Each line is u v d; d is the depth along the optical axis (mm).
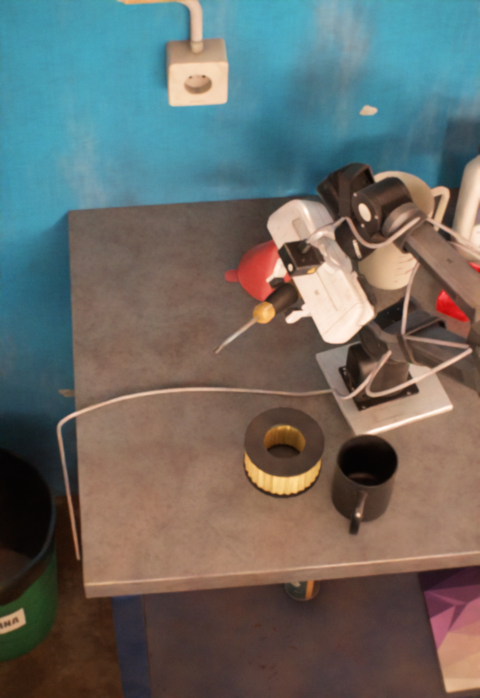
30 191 2169
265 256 2097
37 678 2680
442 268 1708
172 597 2589
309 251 1849
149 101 2042
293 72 2024
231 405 2007
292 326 2091
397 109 2107
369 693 2486
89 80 1995
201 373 2038
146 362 2046
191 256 2163
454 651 2536
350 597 2598
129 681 2214
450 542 1888
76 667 2697
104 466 1943
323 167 2196
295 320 1948
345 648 2537
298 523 1899
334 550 1877
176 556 1865
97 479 1930
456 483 1942
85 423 1983
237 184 2208
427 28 1978
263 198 2237
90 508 1904
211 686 2487
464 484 1941
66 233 2258
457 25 1978
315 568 1864
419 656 2531
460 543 1887
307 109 2089
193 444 1968
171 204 2224
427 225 1749
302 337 2080
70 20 1899
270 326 2090
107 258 2157
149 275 2140
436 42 2002
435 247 1727
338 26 1960
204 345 2067
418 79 2059
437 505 1921
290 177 2207
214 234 2190
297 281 1914
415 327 1853
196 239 2183
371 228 1785
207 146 2131
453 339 1812
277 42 1974
